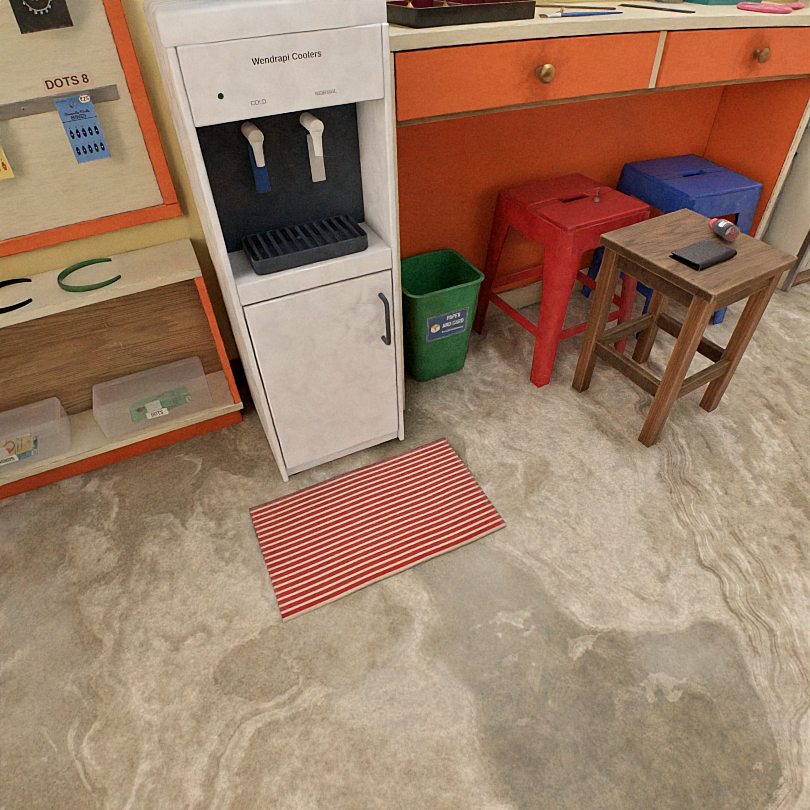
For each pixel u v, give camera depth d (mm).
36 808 771
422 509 1175
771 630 953
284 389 1058
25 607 1023
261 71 696
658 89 1152
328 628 989
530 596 1025
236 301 895
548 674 916
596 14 1001
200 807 778
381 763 822
